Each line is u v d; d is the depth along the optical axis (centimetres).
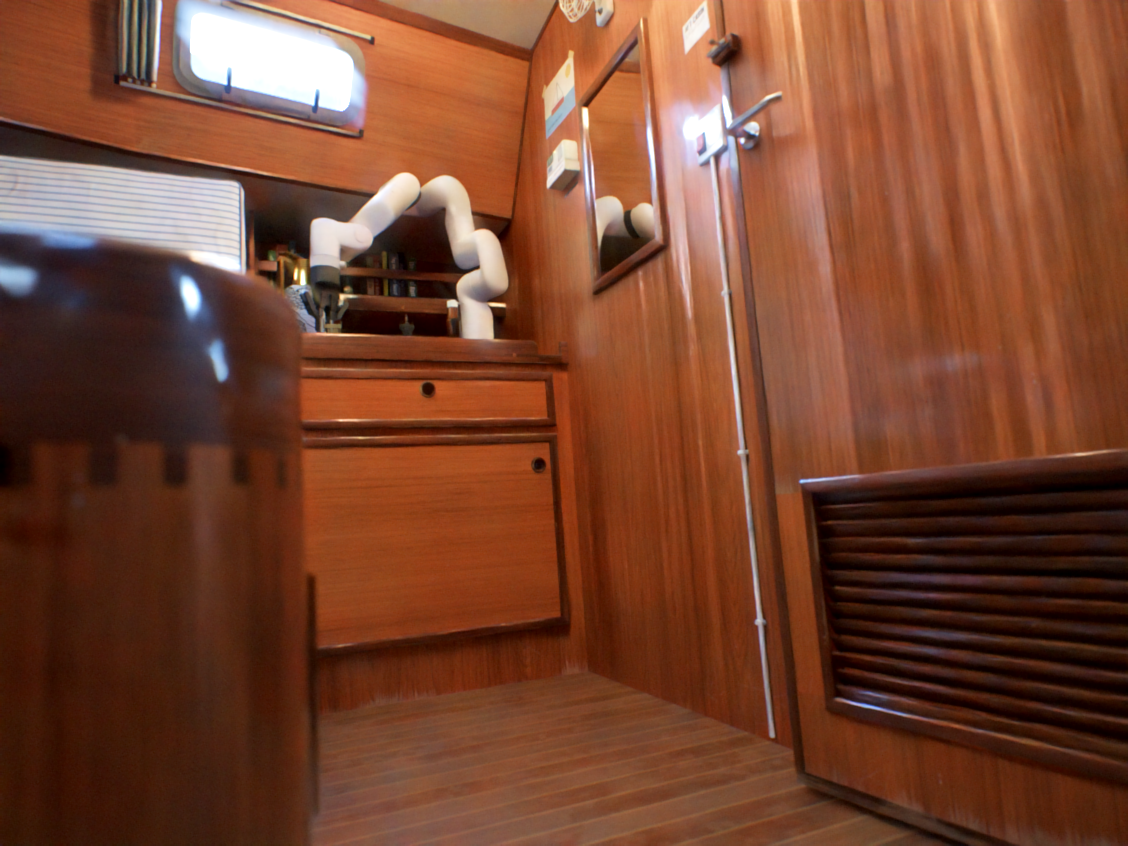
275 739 30.4
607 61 180.0
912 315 88.4
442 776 120.1
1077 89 72.8
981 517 81.2
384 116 213.2
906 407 89.1
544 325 219.7
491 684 182.8
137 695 25.7
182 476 27.9
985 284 80.7
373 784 118.6
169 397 27.9
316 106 200.4
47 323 25.8
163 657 26.5
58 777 24.0
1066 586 73.8
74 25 171.3
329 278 186.1
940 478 84.5
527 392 197.3
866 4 94.4
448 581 181.1
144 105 184.6
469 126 226.3
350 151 212.3
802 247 103.5
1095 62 71.4
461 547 183.7
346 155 212.2
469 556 184.2
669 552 155.8
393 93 212.1
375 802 110.7
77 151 185.2
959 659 83.6
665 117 155.6
